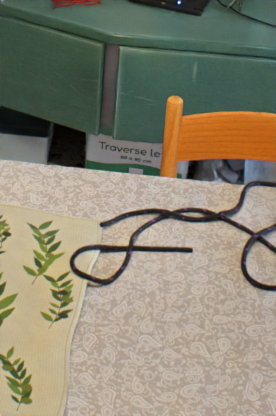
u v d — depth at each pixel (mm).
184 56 2310
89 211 1534
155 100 2375
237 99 2358
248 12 2458
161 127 2413
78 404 1166
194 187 1610
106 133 2460
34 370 1200
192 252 1451
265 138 1753
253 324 1316
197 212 1547
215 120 1745
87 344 1263
